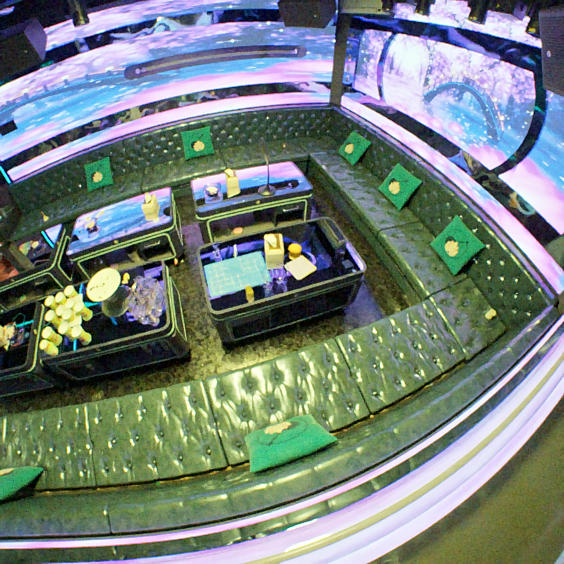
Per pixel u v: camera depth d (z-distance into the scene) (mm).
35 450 1135
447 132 2092
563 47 448
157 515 719
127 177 3225
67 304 1661
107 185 3118
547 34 487
